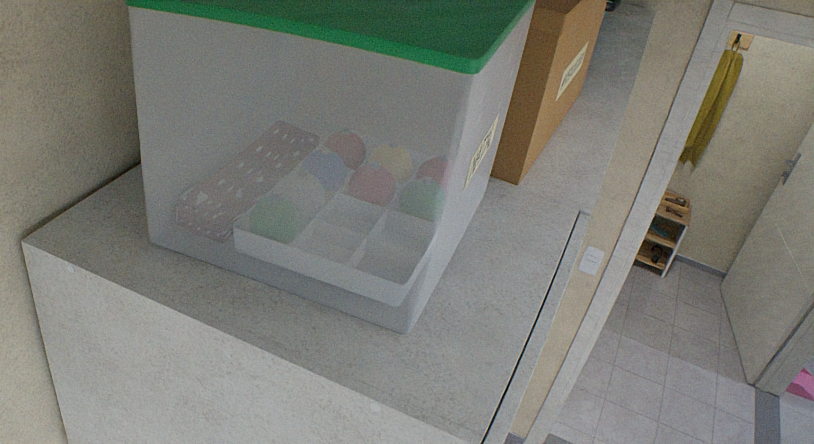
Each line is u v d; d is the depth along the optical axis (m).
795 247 3.271
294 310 0.715
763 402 3.384
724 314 3.969
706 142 3.807
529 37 0.799
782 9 1.651
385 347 0.674
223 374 0.730
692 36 1.825
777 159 3.660
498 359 0.663
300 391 0.674
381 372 0.648
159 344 0.765
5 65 0.694
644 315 3.943
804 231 3.210
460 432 0.593
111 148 0.907
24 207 0.811
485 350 0.673
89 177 0.893
